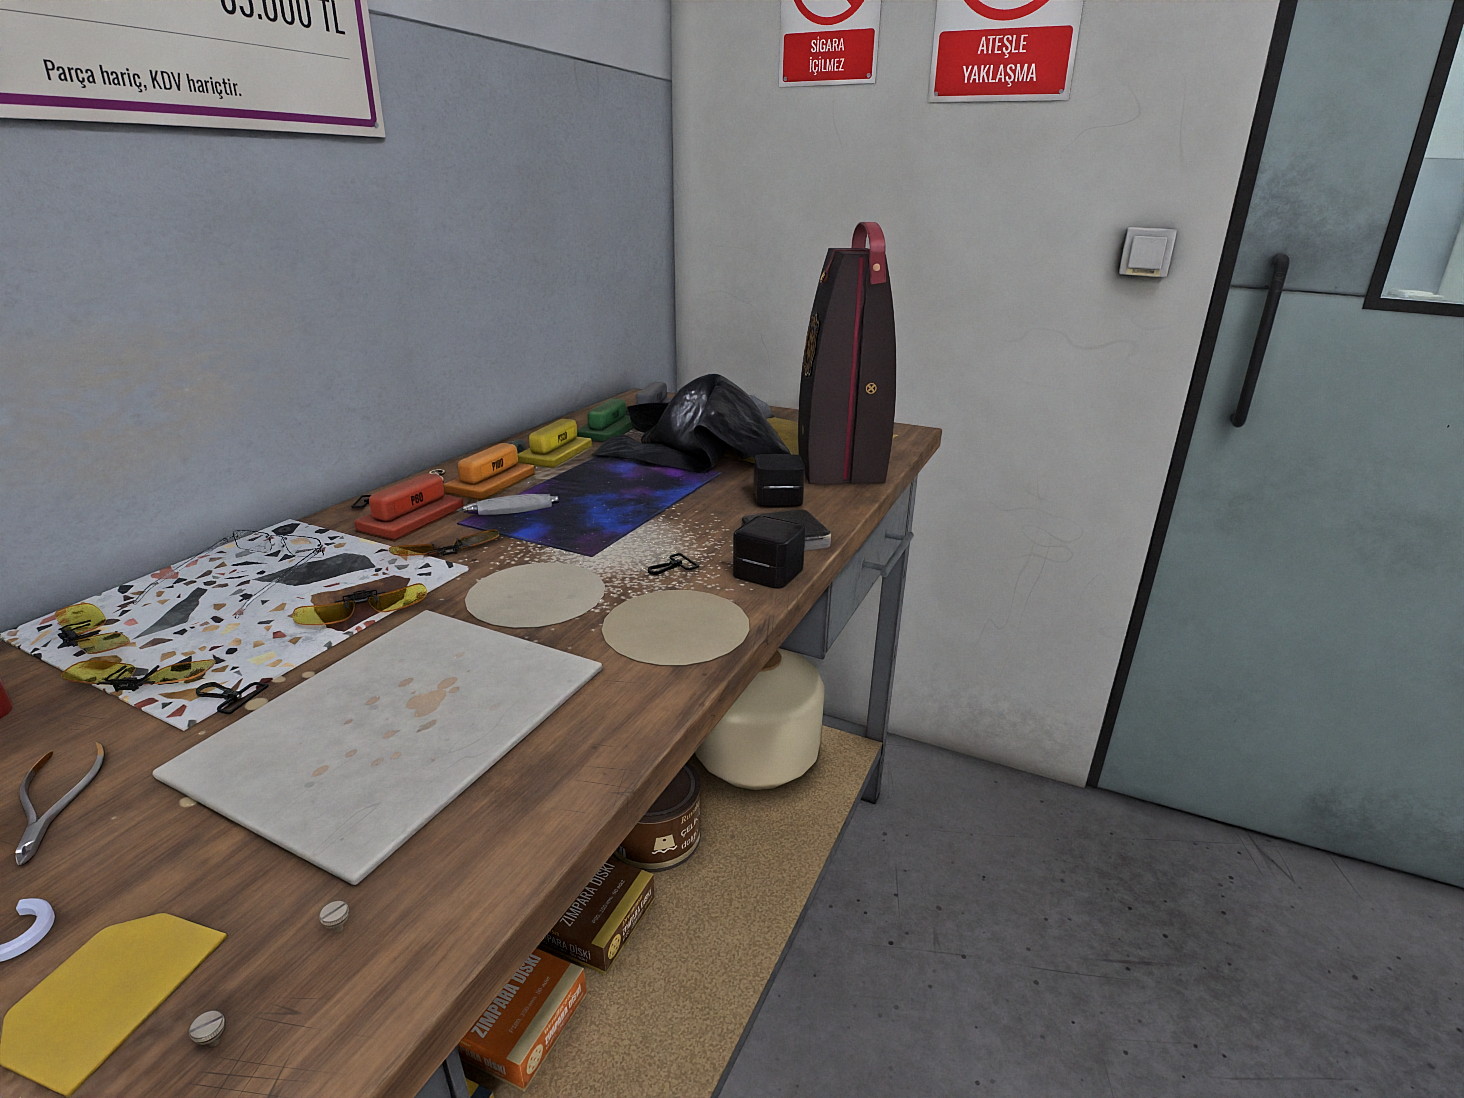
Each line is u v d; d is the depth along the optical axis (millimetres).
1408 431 1305
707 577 887
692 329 1831
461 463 1097
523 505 1037
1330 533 1416
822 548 963
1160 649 1636
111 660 708
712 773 1557
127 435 828
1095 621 1672
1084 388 1508
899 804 1783
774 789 1570
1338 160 1213
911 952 1430
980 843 1676
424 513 1008
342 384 1062
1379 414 1315
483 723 628
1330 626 1474
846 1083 1213
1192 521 1514
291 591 837
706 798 1544
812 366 1117
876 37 1431
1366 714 1503
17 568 757
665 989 1168
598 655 736
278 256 943
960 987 1366
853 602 1207
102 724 628
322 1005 414
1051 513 1627
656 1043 1092
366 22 973
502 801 559
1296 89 1203
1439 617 1386
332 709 641
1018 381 1557
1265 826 1677
